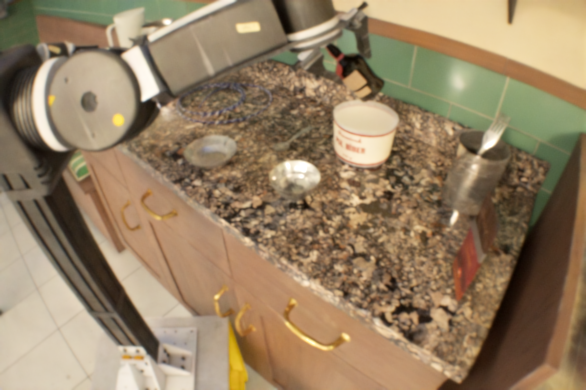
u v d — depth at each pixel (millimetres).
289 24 315
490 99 628
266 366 988
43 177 324
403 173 671
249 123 809
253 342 923
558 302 274
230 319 943
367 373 572
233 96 918
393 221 575
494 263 502
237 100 900
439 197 619
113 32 1401
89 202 1490
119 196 1122
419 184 646
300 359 775
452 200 588
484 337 409
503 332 443
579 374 262
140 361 642
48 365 1143
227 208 597
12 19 2330
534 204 608
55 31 2005
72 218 444
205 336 852
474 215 583
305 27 312
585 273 358
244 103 886
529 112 584
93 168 1217
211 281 888
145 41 313
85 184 1383
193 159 686
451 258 513
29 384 1061
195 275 963
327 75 611
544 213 602
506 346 380
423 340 413
